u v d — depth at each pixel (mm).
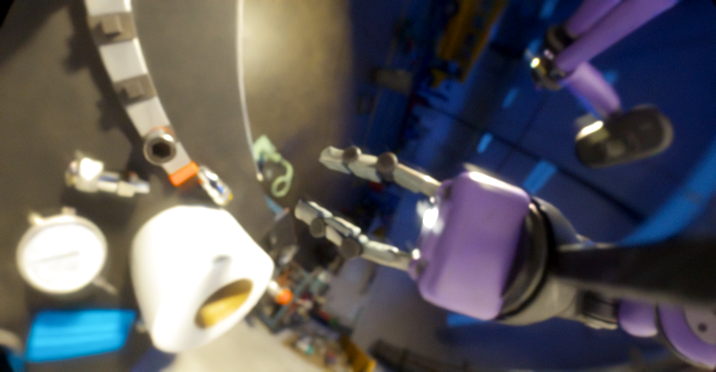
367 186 7553
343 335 1880
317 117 1520
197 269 57
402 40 2297
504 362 1191
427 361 1002
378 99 2987
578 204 1548
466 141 9336
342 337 1844
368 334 3346
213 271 68
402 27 1931
